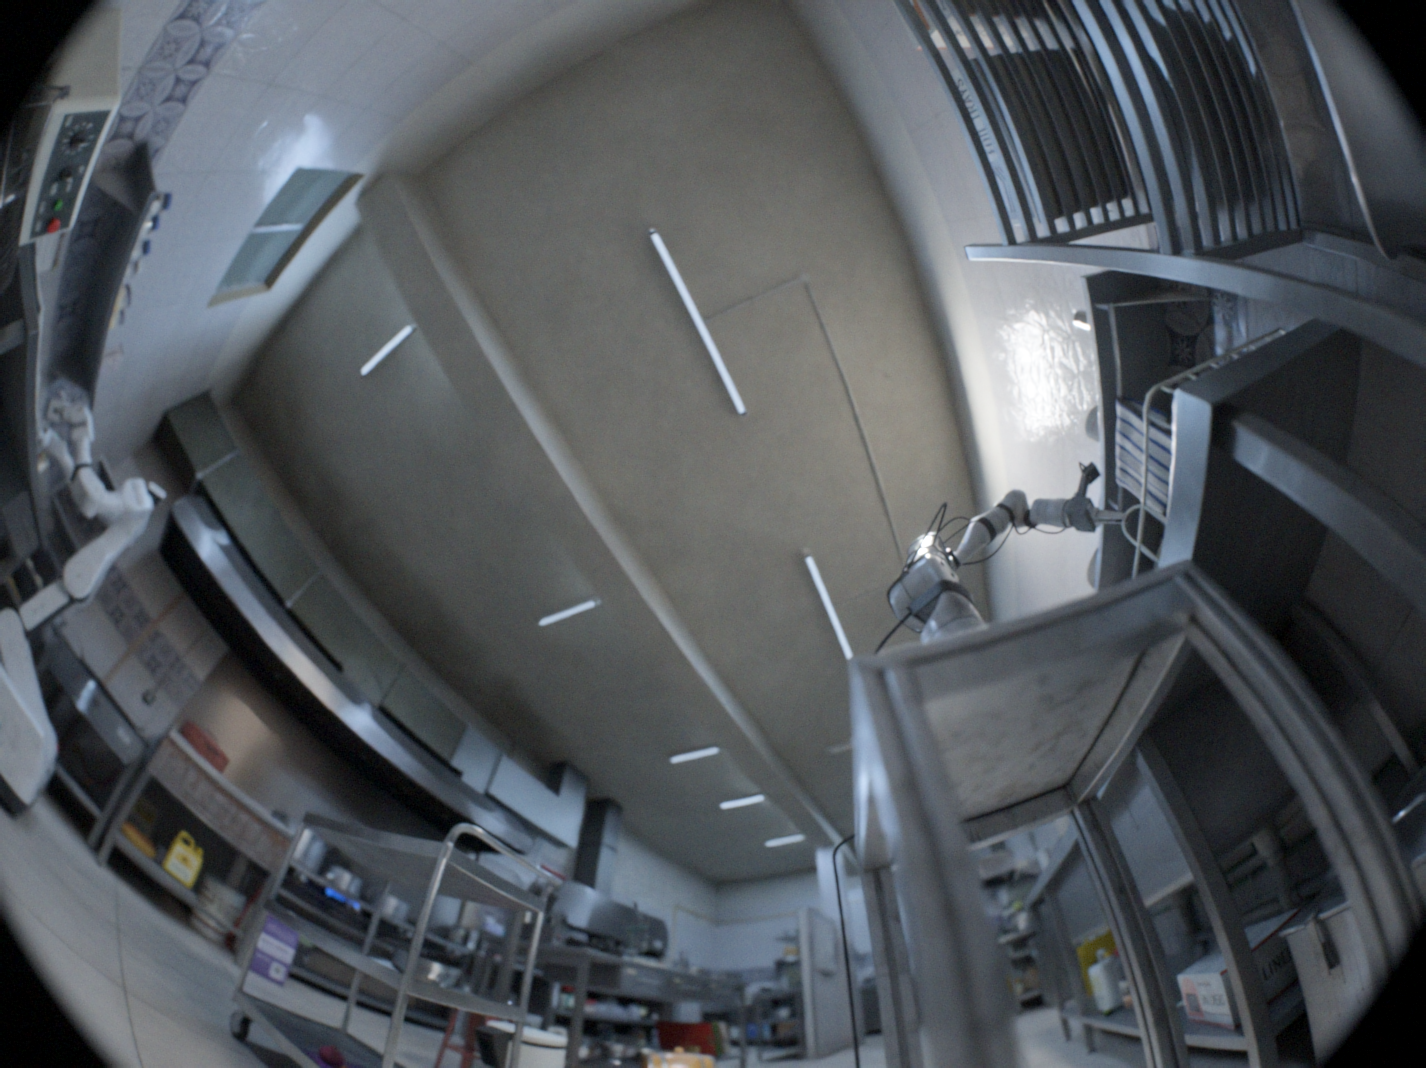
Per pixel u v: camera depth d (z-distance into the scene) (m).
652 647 3.327
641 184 2.073
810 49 1.615
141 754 0.877
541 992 2.625
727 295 2.405
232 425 2.515
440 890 0.986
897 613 0.650
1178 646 0.275
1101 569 1.123
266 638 1.979
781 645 3.744
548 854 4.256
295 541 2.651
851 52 1.340
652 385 2.677
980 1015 0.108
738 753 4.062
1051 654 0.276
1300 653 0.461
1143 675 0.327
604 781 5.016
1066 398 1.402
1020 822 0.456
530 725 4.451
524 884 3.697
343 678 2.657
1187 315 0.649
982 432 2.399
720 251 2.276
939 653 0.312
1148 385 0.825
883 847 0.431
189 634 1.777
